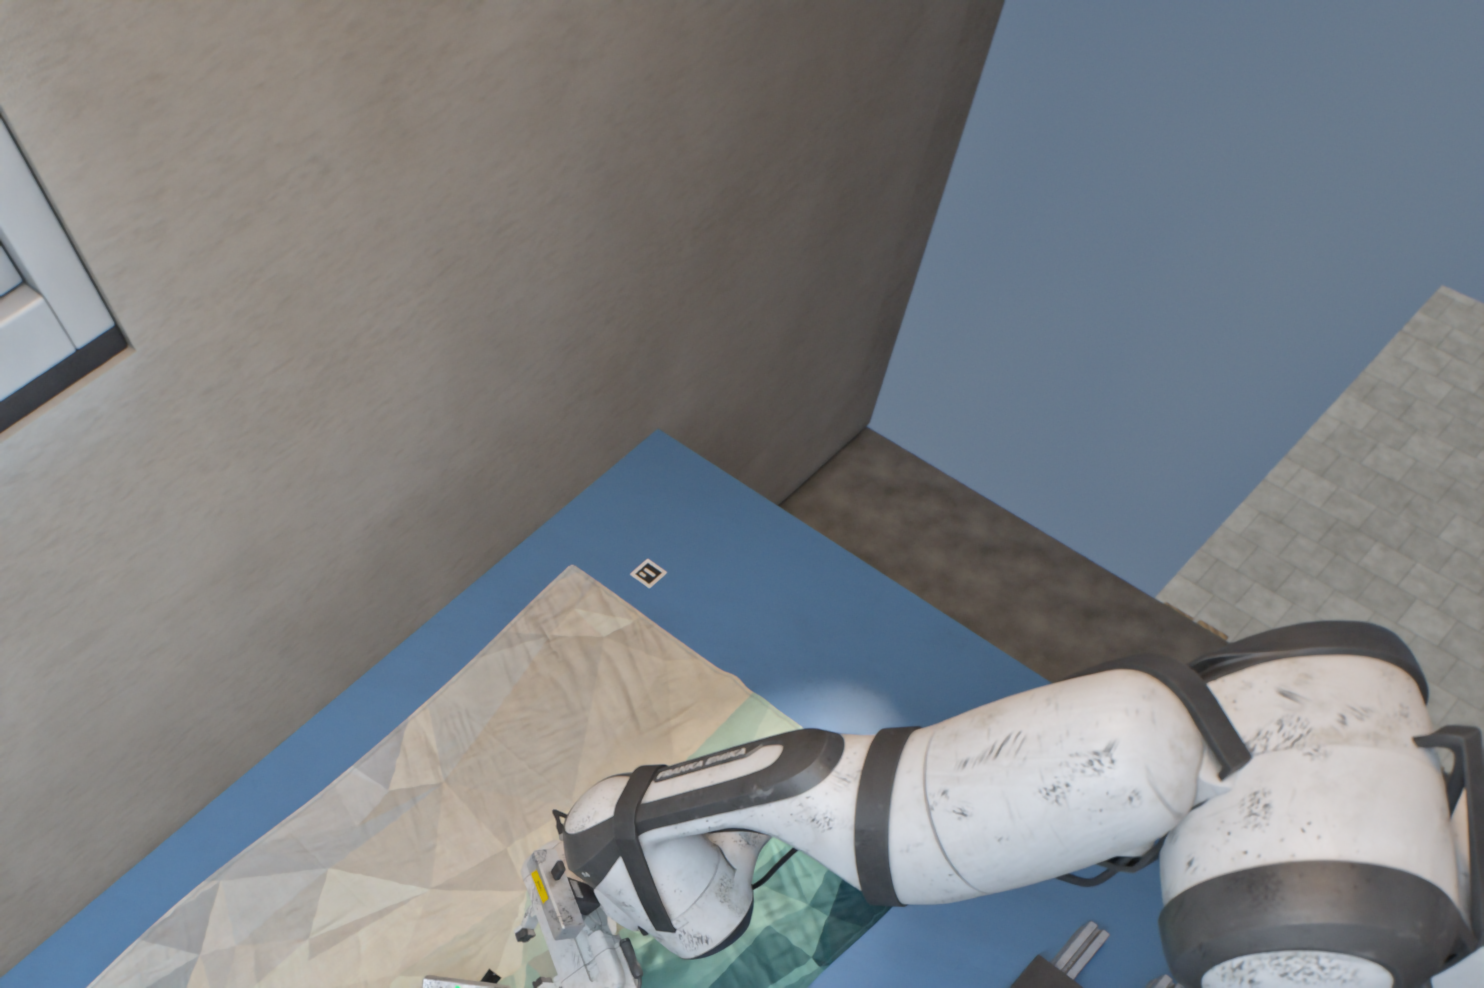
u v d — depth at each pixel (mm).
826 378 1955
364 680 1201
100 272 786
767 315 1616
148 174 764
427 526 1323
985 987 1018
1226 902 365
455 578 1457
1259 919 352
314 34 785
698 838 636
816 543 1246
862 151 1495
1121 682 380
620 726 1157
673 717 1158
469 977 1049
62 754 1109
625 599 1227
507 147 1000
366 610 1348
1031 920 1043
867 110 1431
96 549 959
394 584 1355
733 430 1806
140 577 1022
